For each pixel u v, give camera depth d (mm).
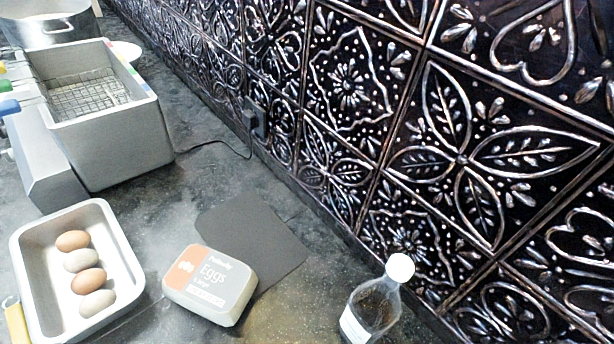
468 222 418
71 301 548
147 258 621
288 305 585
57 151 660
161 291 578
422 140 422
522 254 379
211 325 546
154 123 696
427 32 352
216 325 547
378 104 456
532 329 413
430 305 553
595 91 262
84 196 689
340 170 597
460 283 480
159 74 1118
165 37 1057
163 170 793
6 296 544
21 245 555
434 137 405
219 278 534
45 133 695
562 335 382
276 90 655
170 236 661
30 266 541
